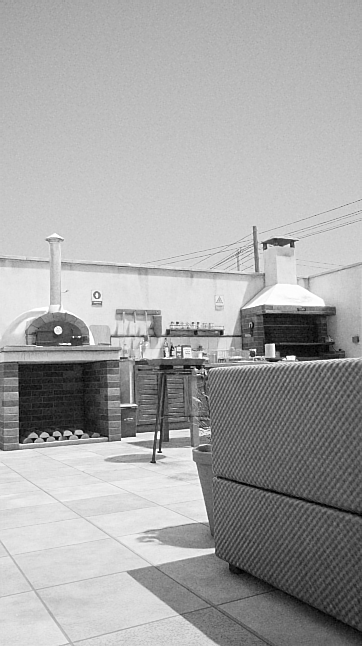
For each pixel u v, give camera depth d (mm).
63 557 1998
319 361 1388
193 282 7901
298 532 1437
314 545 1382
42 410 6337
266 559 1559
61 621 1461
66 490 3248
